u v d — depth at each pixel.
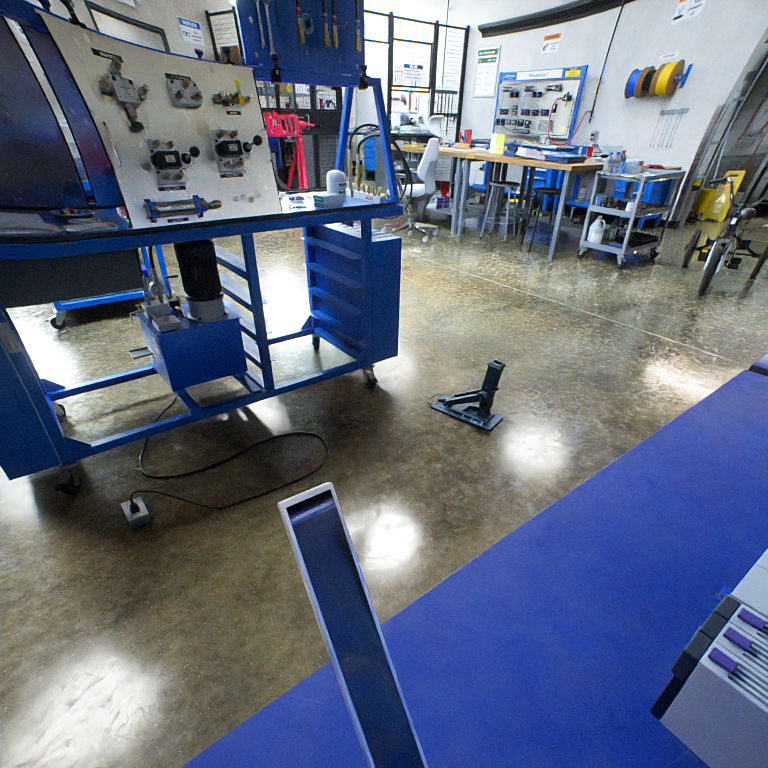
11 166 1.788
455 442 2.229
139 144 1.589
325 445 2.182
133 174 1.595
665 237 6.200
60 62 1.712
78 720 1.205
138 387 2.583
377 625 0.342
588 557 0.708
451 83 8.702
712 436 0.987
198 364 2.159
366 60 10.169
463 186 5.645
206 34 8.680
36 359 2.829
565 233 6.220
